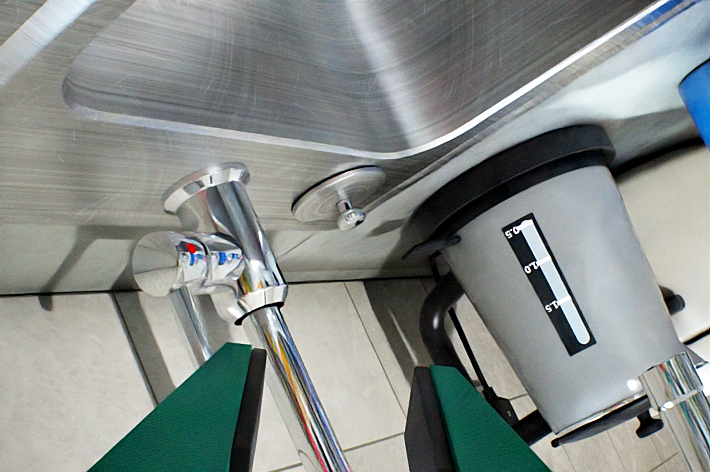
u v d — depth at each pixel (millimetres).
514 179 822
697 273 973
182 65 558
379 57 738
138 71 523
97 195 563
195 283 552
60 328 671
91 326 695
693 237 980
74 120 474
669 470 1431
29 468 594
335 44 722
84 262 654
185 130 539
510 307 830
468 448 113
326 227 793
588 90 768
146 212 616
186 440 106
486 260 835
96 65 497
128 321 727
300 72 663
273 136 602
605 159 903
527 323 822
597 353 800
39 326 657
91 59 496
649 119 921
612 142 940
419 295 1094
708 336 962
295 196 703
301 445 568
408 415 140
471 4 718
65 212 563
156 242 544
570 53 687
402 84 737
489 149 800
